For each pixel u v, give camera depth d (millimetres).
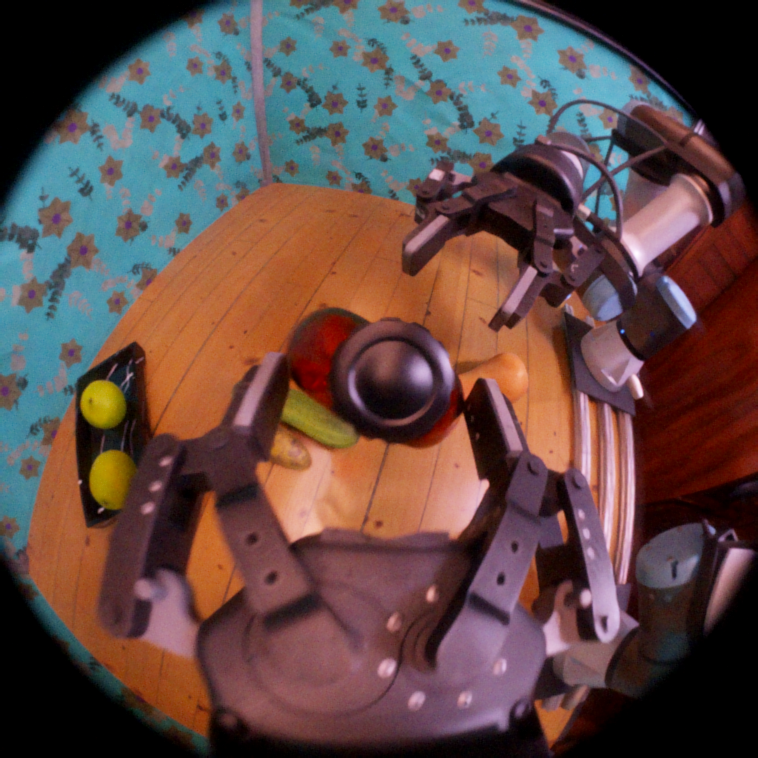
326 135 461
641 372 773
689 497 411
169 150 270
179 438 279
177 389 307
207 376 322
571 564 53
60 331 217
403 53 250
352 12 164
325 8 152
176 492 66
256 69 281
